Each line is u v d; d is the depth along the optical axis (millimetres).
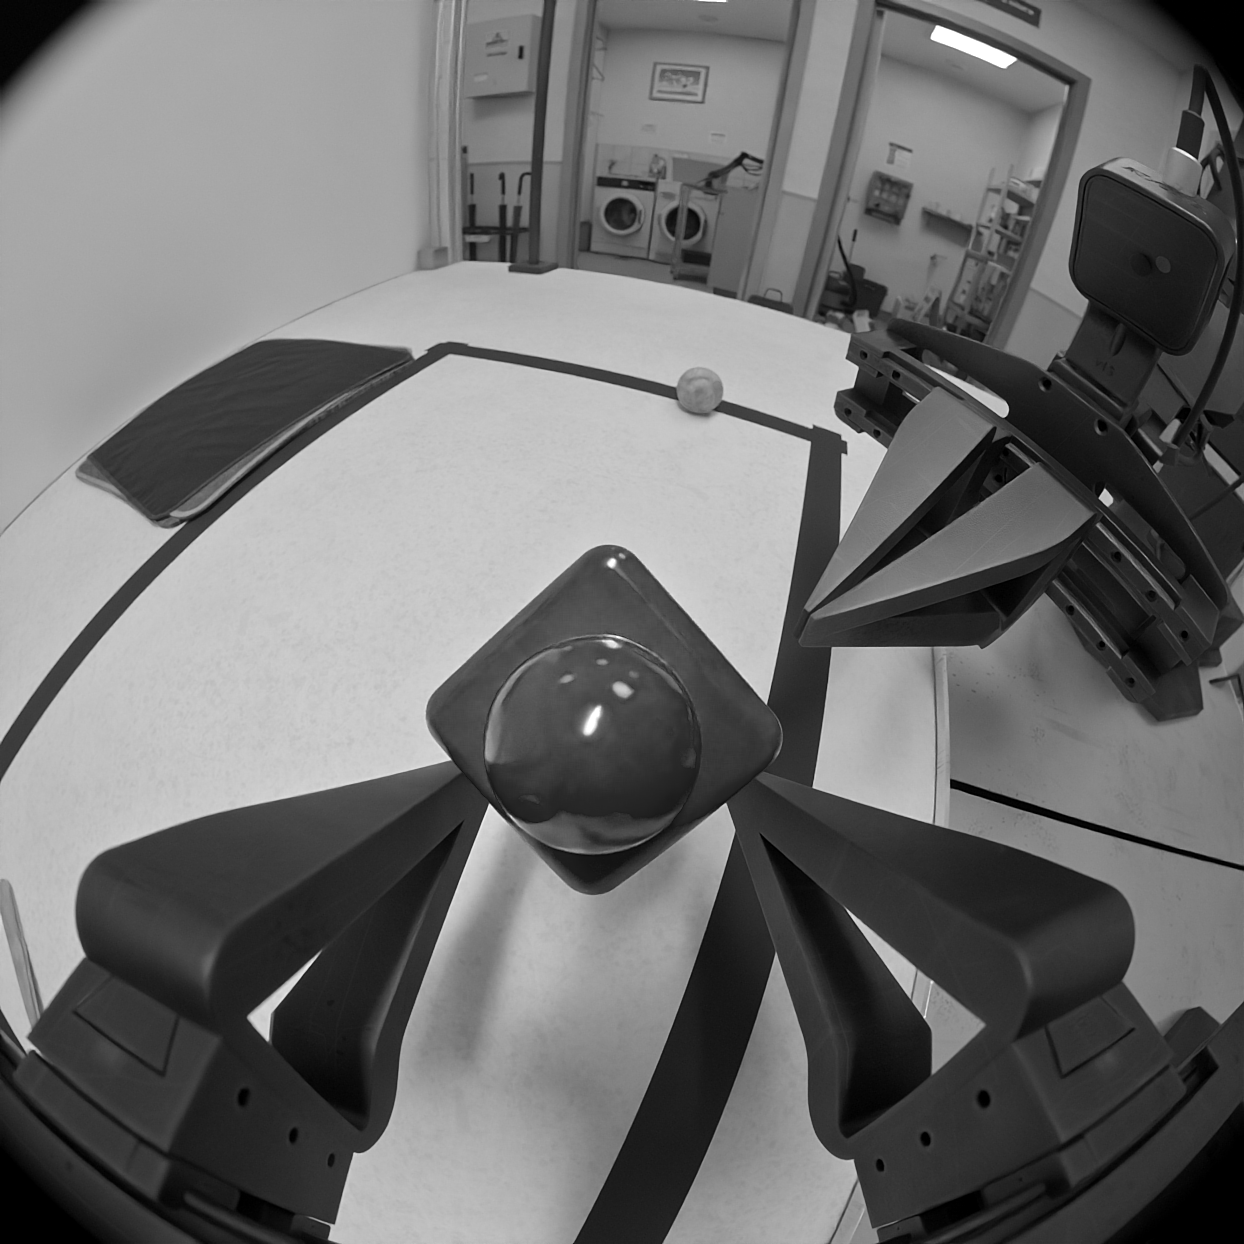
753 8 1717
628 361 420
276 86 255
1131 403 90
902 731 200
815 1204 77
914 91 2066
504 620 219
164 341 339
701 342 479
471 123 1784
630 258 4083
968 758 181
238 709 173
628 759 56
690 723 64
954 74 1703
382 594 221
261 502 258
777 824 78
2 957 63
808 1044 55
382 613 214
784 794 78
